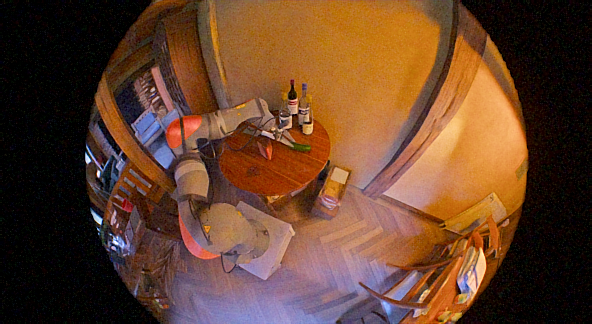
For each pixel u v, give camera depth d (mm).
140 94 1354
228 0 392
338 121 996
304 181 685
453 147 561
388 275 824
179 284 503
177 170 310
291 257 998
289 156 785
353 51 564
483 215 414
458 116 423
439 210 997
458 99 336
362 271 895
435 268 354
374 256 984
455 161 600
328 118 1022
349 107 862
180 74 874
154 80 1644
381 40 436
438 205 966
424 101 537
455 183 689
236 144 832
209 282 679
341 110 912
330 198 955
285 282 835
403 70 495
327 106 945
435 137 576
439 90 395
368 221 1230
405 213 1259
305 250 1048
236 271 837
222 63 1011
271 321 525
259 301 669
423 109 571
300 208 1316
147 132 1487
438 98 423
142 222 334
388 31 373
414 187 1027
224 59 969
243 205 732
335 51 611
